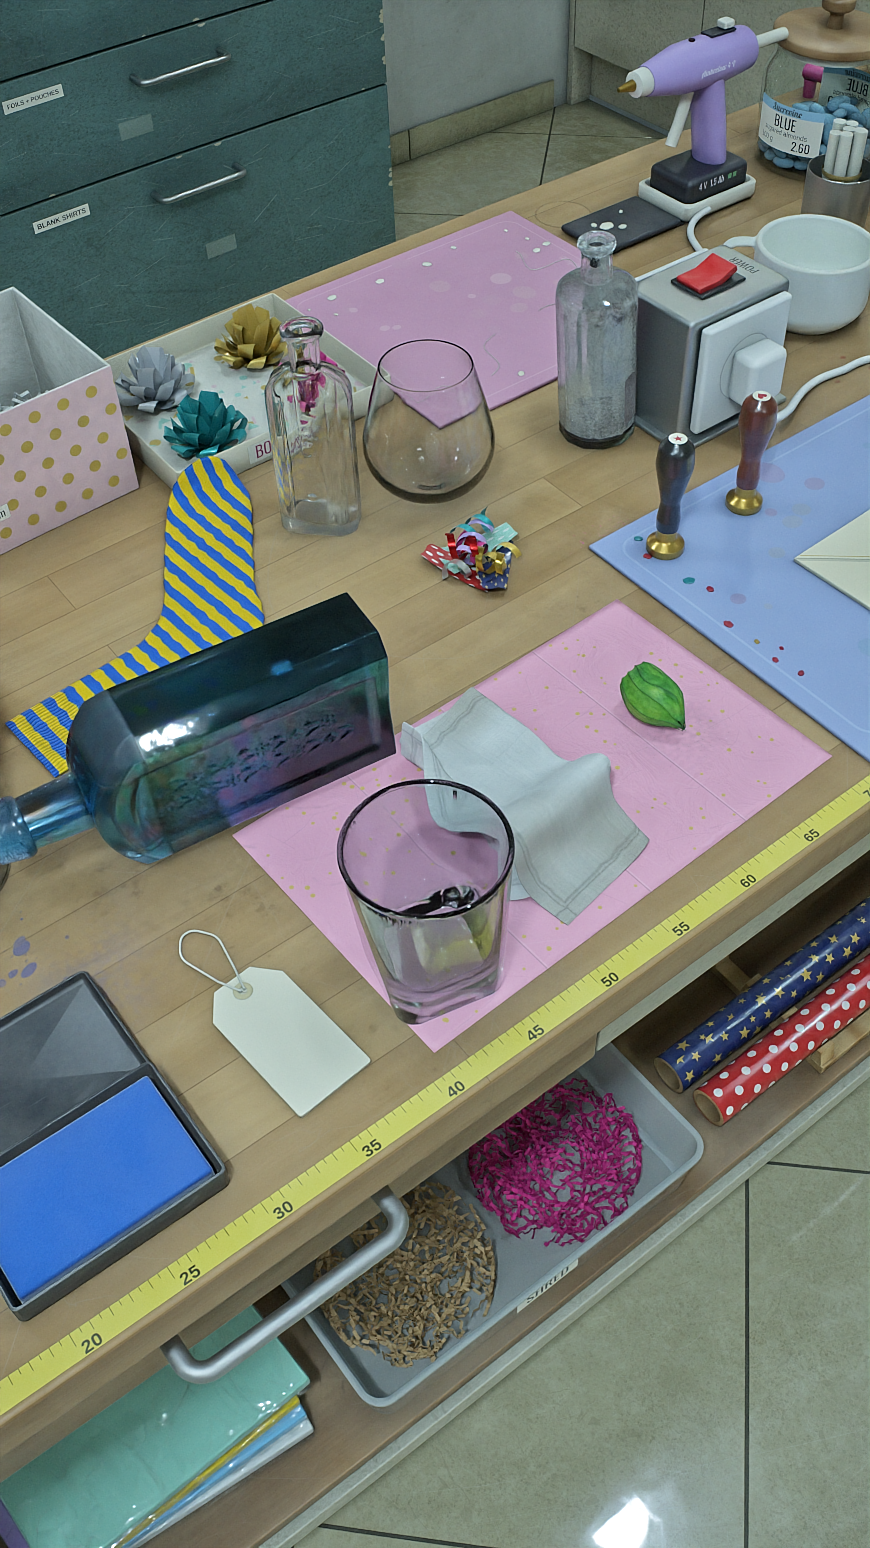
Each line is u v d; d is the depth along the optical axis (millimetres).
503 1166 1286
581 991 685
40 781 788
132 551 921
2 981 699
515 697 821
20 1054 667
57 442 899
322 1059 662
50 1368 570
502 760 781
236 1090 655
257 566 907
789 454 966
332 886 732
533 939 707
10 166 2054
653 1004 837
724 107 1157
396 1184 746
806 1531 1310
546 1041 669
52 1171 614
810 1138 1586
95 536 933
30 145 2053
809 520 918
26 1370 569
